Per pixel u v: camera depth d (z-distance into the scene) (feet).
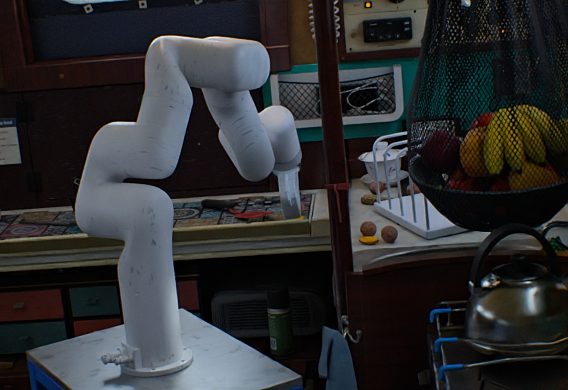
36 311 9.409
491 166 6.048
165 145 6.846
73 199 9.108
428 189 6.330
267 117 8.245
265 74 7.485
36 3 9.657
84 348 7.417
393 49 9.407
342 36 9.391
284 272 9.685
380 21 9.282
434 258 6.582
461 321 6.676
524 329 5.809
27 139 9.767
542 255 6.540
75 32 9.696
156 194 6.756
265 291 9.305
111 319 9.390
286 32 9.421
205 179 9.760
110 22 9.660
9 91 9.652
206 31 9.634
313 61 9.527
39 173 9.819
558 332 5.842
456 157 6.114
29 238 8.892
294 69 9.529
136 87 9.607
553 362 5.981
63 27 9.692
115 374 6.980
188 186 9.783
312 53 9.512
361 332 6.608
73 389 6.823
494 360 5.631
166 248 6.845
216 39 7.528
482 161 6.380
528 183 6.173
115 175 7.023
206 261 9.666
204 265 9.547
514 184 6.228
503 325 5.837
